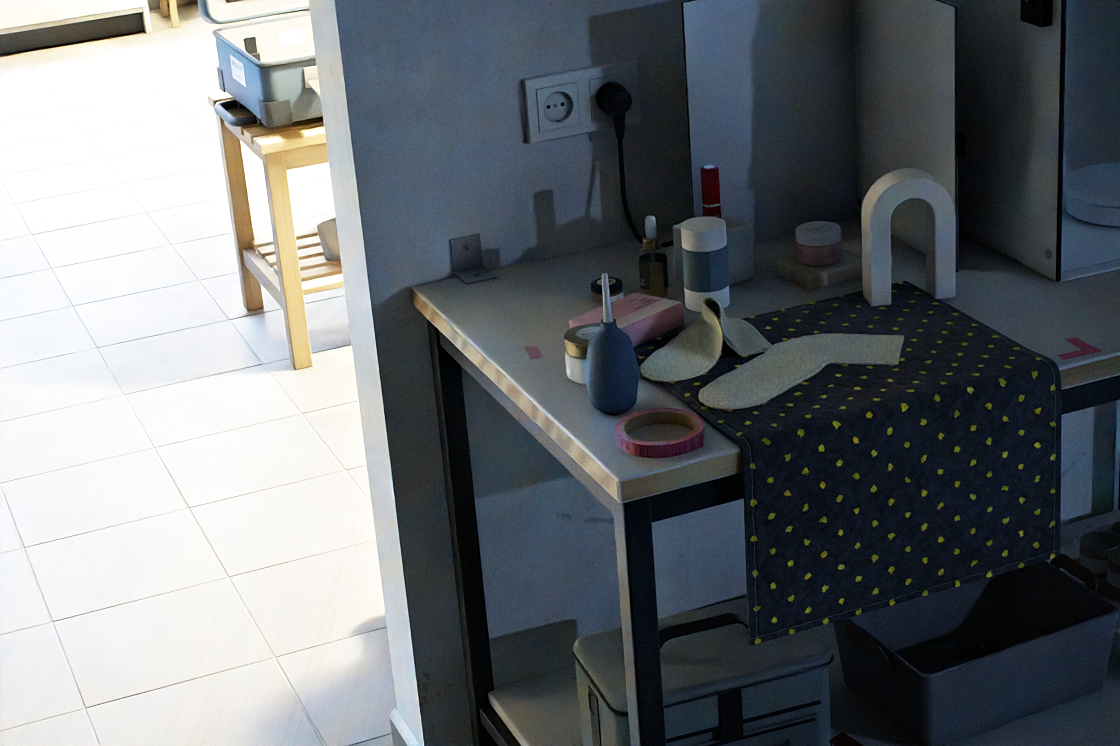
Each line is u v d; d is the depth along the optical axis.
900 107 2.484
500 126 2.527
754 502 2.056
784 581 2.104
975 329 2.260
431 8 2.441
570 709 2.677
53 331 4.636
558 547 2.769
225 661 3.228
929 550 2.165
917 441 2.110
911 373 2.164
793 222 2.607
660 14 2.559
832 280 2.425
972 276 2.421
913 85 2.441
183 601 3.420
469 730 2.814
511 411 2.316
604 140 2.589
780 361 2.210
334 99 2.490
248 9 4.507
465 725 2.809
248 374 4.312
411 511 2.663
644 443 2.033
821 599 2.131
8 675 3.240
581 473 2.138
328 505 3.710
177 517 3.713
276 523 3.660
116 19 7.305
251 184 5.555
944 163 2.406
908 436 2.104
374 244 2.516
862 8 2.527
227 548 3.585
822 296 2.399
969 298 2.358
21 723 3.105
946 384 2.125
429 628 2.734
